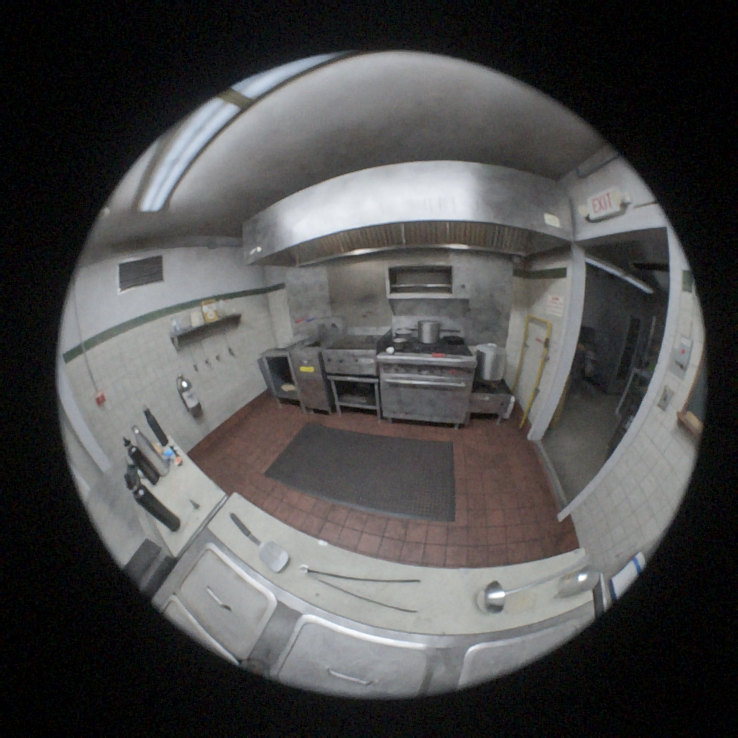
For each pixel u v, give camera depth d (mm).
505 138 373
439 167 711
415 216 937
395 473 1525
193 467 517
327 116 338
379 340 1885
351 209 994
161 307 1008
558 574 142
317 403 2228
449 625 138
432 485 1371
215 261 1548
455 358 1559
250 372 2480
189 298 1342
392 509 1208
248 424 2186
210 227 1150
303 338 2430
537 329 1608
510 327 1958
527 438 1656
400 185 844
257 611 134
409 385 1809
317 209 1030
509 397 1744
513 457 1478
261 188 915
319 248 1895
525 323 1872
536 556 590
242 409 2329
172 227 709
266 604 162
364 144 656
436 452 1708
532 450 1488
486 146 521
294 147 552
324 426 2179
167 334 1146
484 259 1710
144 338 866
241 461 1577
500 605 126
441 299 2015
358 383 2583
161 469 400
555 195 526
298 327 2742
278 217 1101
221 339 1918
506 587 186
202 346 1597
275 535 361
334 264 2182
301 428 2140
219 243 1503
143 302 772
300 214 1067
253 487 1308
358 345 2019
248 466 1531
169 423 1183
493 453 1583
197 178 391
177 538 212
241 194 874
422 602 208
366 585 259
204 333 1647
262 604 158
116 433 497
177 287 1145
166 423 1144
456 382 1667
